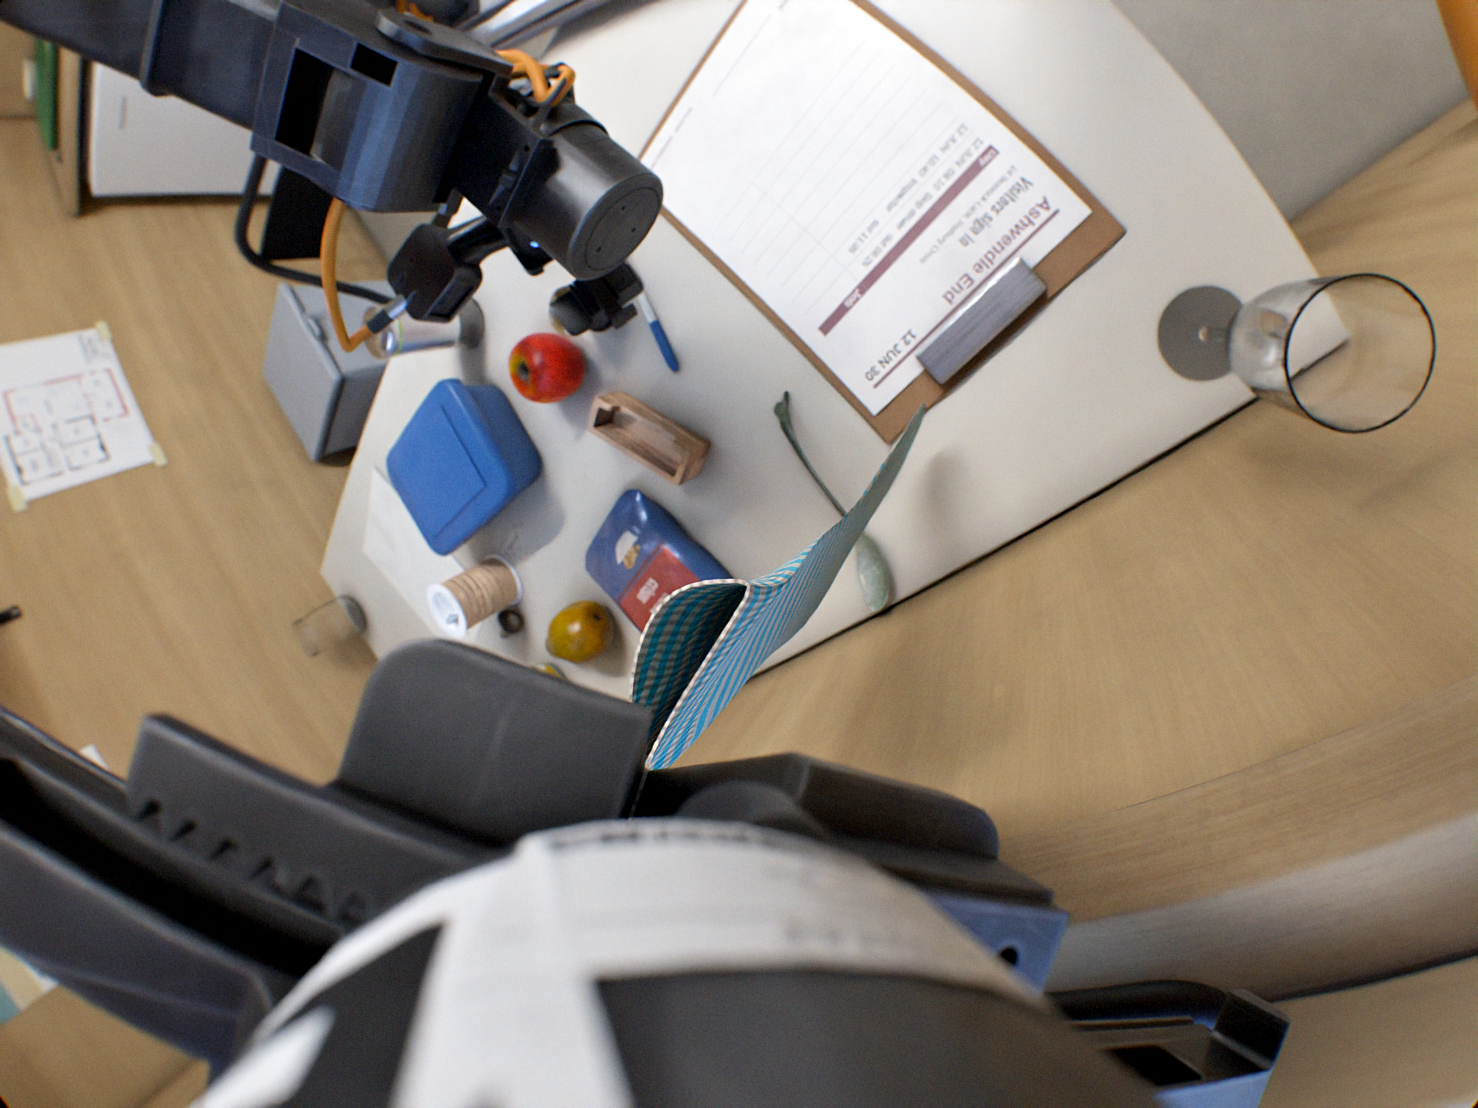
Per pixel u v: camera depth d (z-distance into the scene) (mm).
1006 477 401
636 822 107
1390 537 143
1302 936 84
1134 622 227
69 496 762
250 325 1197
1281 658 147
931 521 441
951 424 405
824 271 397
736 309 445
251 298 1226
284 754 884
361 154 166
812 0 315
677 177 414
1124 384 338
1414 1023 61
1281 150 635
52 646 661
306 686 970
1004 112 301
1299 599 159
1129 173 286
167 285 1058
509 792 52
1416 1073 55
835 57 328
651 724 139
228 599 928
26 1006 422
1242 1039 51
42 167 868
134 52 120
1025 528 408
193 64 130
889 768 269
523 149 199
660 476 546
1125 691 195
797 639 547
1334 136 585
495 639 801
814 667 497
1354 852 75
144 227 1052
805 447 466
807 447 465
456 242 283
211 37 126
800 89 347
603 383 533
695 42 365
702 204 415
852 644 483
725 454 503
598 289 327
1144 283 308
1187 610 205
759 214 400
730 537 536
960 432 404
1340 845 78
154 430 933
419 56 155
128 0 108
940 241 353
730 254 423
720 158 393
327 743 950
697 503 538
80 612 716
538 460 603
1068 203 306
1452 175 310
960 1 283
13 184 802
